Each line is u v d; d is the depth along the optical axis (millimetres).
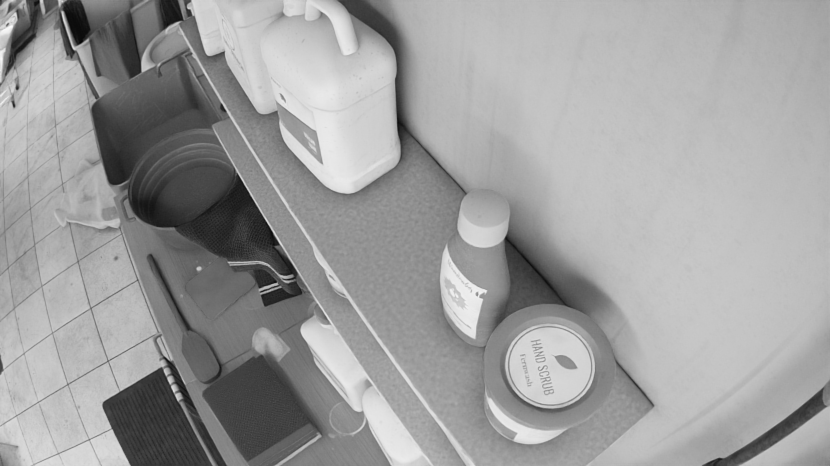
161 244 1634
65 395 2146
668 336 548
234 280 1556
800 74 272
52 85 3570
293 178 843
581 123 524
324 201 817
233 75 990
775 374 402
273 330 1472
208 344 1444
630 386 643
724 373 480
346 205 812
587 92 494
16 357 2217
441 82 727
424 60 737
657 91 416
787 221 341
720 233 420
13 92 3443
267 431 1255
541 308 572
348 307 1082
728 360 468
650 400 633
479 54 618
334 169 778
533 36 521
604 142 508
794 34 258
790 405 384
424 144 871
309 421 1282
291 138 835
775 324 389
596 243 597
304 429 1264
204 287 1542
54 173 3001
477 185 783
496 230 508
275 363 1416
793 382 376
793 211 331
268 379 1341
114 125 2238
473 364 671
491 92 637
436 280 740
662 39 383
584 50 469
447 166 838
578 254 640
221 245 1501
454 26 632
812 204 308
